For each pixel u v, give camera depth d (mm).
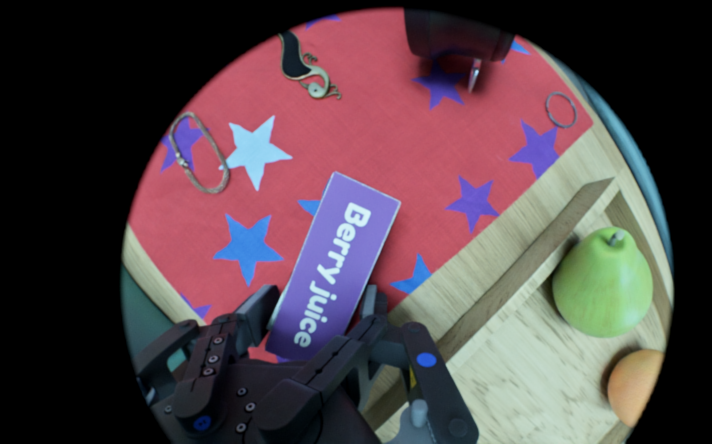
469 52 121
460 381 194
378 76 158
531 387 202
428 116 165
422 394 75
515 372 197
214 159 156
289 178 164
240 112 153
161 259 162
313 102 157
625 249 104
